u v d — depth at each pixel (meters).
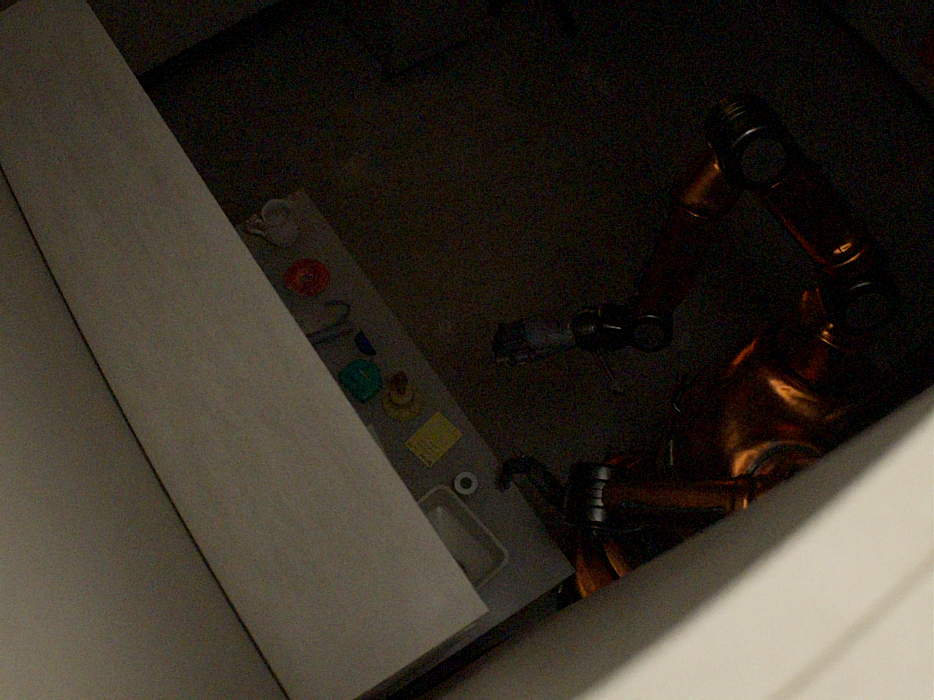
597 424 2.616
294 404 0.829
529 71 3.047
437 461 1.671
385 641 0.757
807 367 1.194
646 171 2.896
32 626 0.309
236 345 0.851
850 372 1.193
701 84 3.016
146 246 0.891
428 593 0.769
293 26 3.157
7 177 0.930
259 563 0.782
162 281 0.877
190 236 0.892
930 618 0.155
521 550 1.611
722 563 0.219
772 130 0.897
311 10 3.182
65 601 0.363
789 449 1.181
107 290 0.876
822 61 3.053
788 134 0.902
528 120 2.975
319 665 0.751
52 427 0.529
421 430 1.690
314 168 2.938
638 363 2.673
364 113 3.006
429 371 1.729
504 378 2.672
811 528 0.162
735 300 2.731
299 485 0.804
